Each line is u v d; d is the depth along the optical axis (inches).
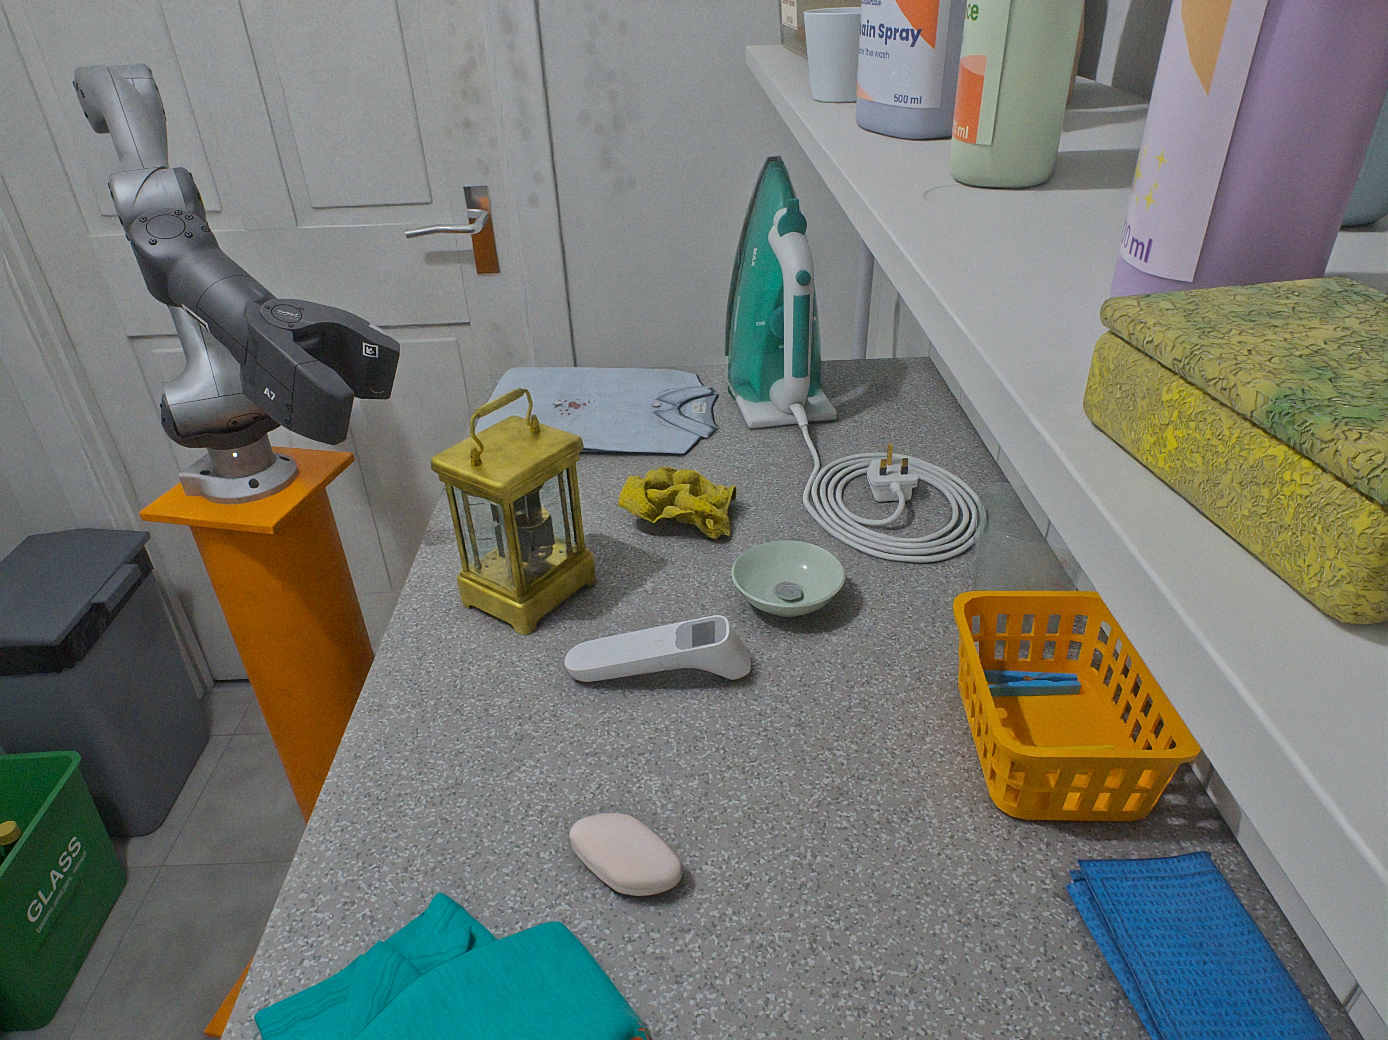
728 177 58.00
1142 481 7.97
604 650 28.71
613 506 37.99
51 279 62.73
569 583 32.17
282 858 66.44
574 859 23.40
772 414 43.57
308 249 62.06
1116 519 7.48
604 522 36.96
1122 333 8.12
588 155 57.08
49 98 57.00
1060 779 22.72
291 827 68.77
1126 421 8.15
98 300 63.59
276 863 66.09
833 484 38.50
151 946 60.85
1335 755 5.30
